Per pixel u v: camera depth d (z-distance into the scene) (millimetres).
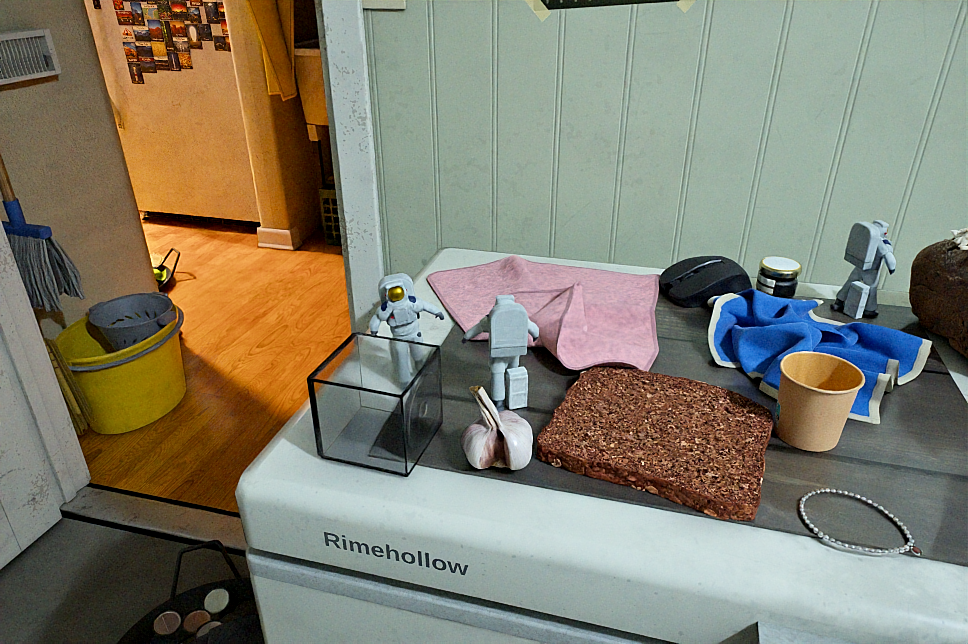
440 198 1053
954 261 685
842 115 860
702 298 788
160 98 3182
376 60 983
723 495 507
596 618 498
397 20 950
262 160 3056
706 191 944
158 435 1988
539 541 489
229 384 2219
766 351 674
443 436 586
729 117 894
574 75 921
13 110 1815
